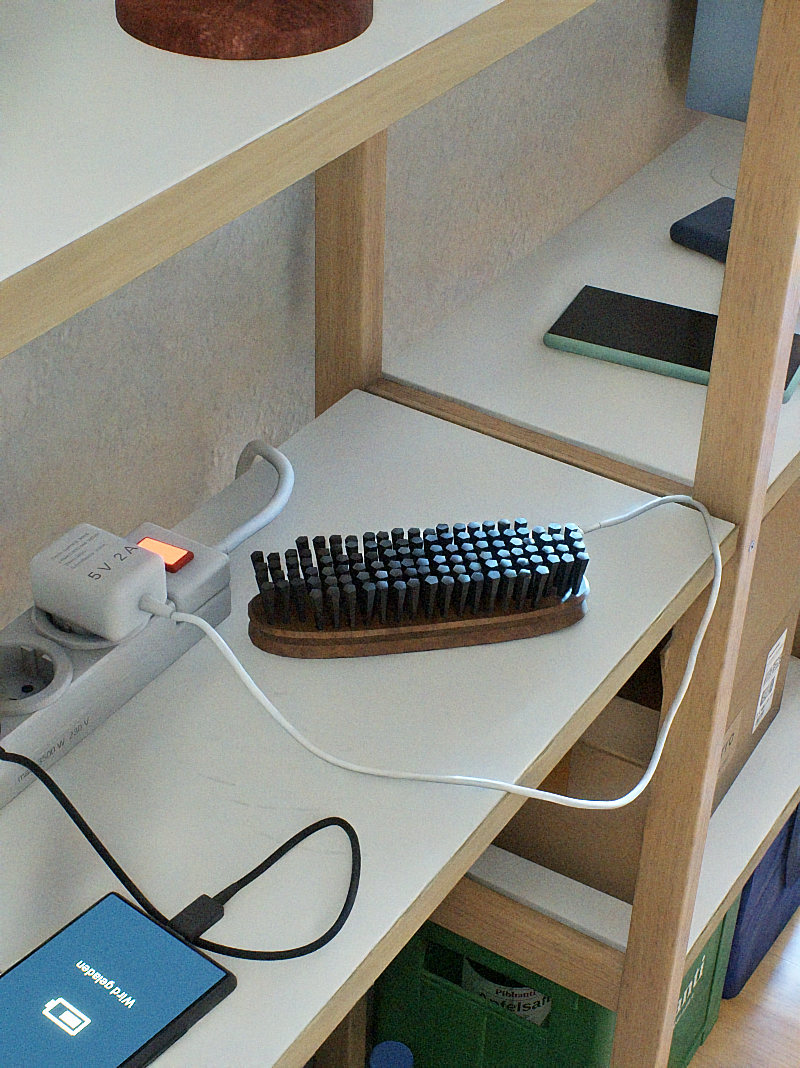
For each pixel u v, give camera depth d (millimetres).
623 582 936
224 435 1075
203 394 1041
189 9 515
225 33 510
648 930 1178
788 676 1472
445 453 1029
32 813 789
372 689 862
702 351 1110
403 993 1421
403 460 1022
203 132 473
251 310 1055
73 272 423
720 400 949
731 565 997
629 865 1246
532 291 1189
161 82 499
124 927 726
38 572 817
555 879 1283
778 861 1653
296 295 1092
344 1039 1431
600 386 1094
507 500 993
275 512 955
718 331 929
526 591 878
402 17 545
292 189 1049
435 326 1264
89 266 427
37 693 792
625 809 1222
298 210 1062
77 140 466
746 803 1351
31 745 790
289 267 1075
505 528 905
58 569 813
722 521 983
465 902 1272
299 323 1106
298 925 741
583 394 1086
